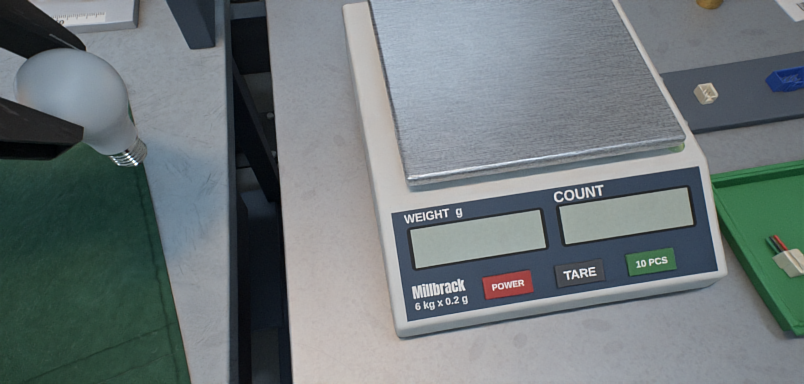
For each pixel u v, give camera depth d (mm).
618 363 438
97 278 470
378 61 491
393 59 460
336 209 508
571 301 426
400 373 432
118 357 437
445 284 414
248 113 992
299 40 621
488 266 418
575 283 420
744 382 433
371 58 492
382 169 431
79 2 630
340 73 596
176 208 508
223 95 578
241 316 896
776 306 445
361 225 499
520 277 417
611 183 429
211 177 526
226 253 485
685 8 647
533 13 488
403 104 435
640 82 447
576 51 465
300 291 466
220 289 468
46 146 337
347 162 535
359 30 511
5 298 463
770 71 583
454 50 465
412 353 440
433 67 455
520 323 453
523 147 413
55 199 510
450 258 415
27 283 469
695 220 434
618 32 476
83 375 430
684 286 445
